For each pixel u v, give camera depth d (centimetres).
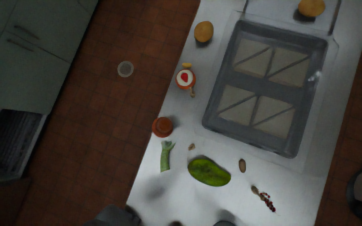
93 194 168.1
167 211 71.8
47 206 172.4
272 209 66.9
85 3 171.8
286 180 67.6
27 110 152.6
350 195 140.0
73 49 175.7
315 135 68.4
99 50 188.2
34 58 144.4
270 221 66.5
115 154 170.5
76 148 176.6
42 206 173.0
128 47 184.2
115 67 183.0
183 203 71.4
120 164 168.6
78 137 177.9
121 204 163.4
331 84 70.2
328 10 73.8
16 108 143.8
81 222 166.0
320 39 67.8
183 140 74.7
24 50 135.8
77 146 176.7
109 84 181.3
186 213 70.7
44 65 153.8
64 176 174.3
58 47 160.5
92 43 190.5
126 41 185.5
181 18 180.8
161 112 77.6
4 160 172.0
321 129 68.4
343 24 72.7
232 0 80.4
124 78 180.1
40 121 172.6
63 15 155.3
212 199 70.2
